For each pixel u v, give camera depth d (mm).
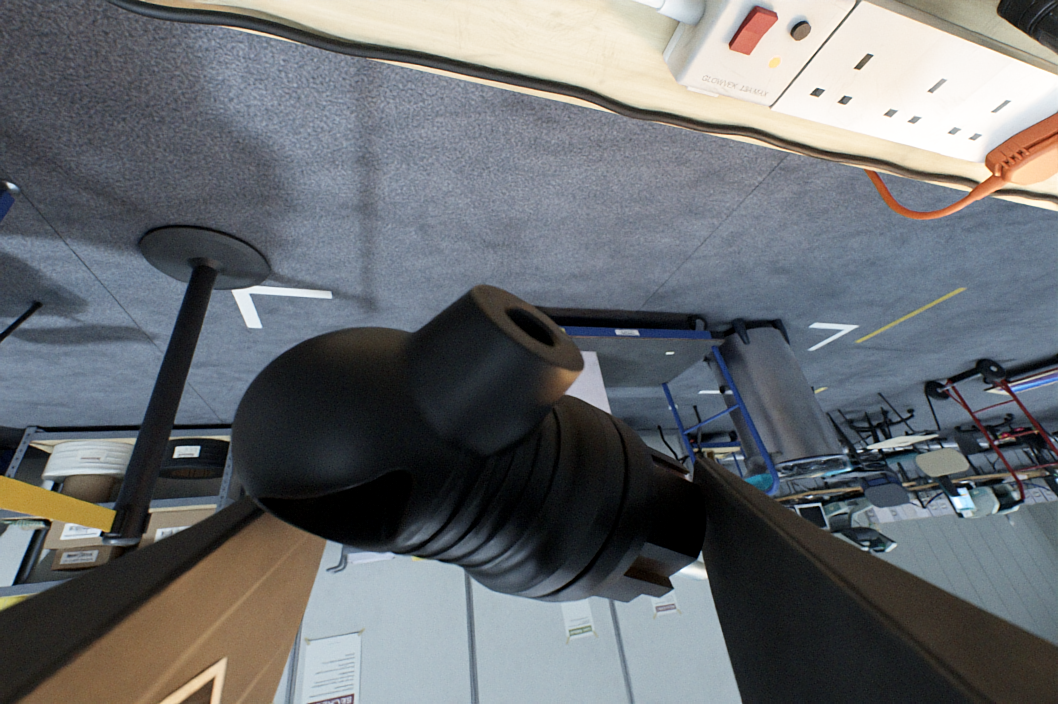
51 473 2479
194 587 51
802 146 347
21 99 980
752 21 228
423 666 2814
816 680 54
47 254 1391
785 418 2074
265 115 1076
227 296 1684
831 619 52
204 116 1061
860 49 253
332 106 1075
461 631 2970
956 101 293
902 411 4826
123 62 938
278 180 1246
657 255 1769
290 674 2614
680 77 256
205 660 54
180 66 958
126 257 1442
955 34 256
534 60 269
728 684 3264
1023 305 2638
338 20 238
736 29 235
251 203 1307
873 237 1832
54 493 815
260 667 64
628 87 292
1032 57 298
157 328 1817
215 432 2769
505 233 1550
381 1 233
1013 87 288
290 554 71
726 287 2053
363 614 2868
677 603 3469
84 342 1846
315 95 1047
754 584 67
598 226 1574
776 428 2073
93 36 891
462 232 1521
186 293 1382
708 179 1434
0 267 1417
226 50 941
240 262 1486
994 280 2304
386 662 2772
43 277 1480
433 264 1656
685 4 234
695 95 303
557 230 1568
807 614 56
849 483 12018
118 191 1218
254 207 1321
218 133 1103
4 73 931
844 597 50
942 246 1954
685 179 1422
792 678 59
